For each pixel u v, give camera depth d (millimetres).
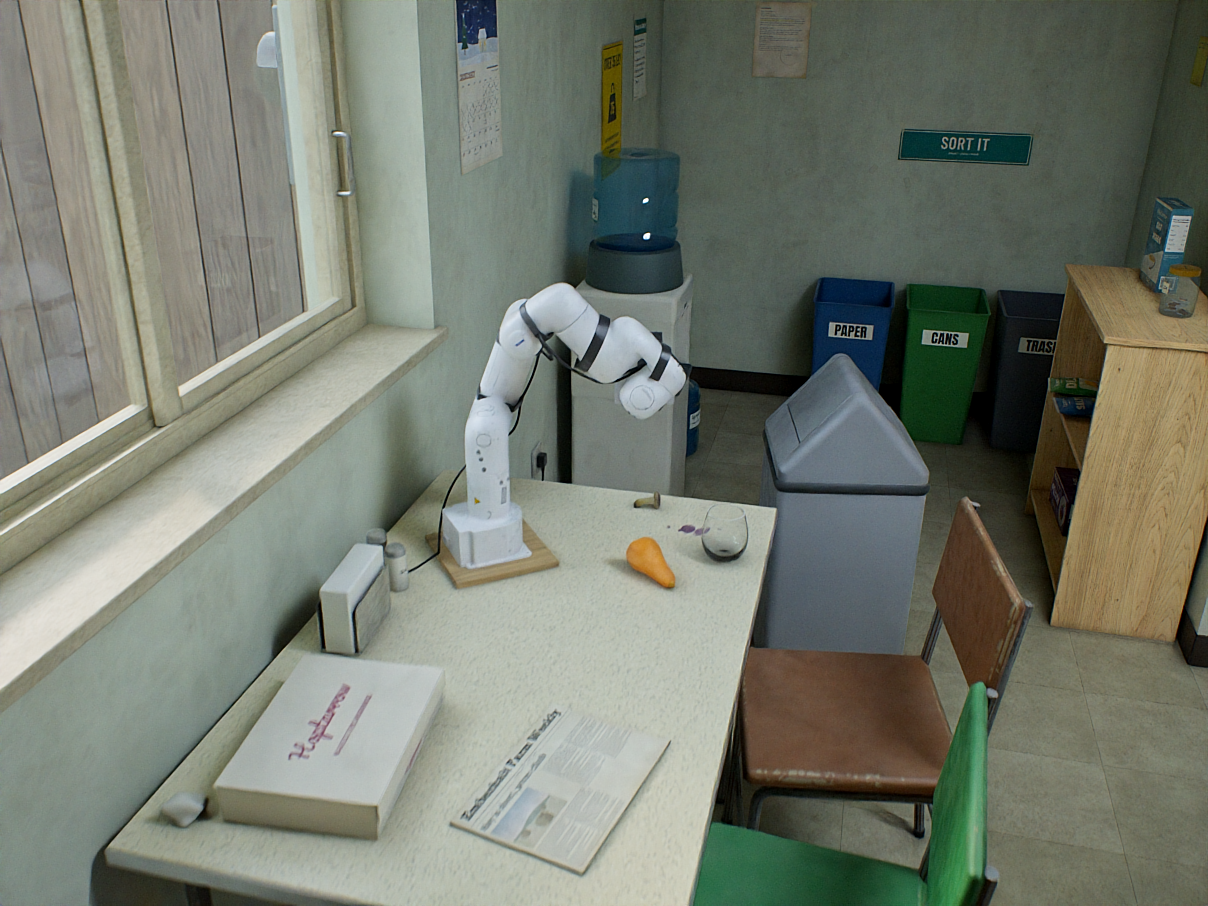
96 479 1623
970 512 2088
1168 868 2401
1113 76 4154
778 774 1967
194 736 1658
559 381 3495
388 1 2159
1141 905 2307
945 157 4408
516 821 1474
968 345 4292
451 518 2087
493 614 1948
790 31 4364
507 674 1786
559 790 1530
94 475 1618
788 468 2701
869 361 4417
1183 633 3159
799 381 4926
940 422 4455
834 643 2898
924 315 4283
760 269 4773
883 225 4574
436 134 2314
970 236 4507
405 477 2350
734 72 4479
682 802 1519
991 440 4441
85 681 1399
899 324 4721
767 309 4836
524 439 3185
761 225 4697
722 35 4434
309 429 1905
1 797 1275
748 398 4939
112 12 1564
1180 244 3212
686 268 4852
